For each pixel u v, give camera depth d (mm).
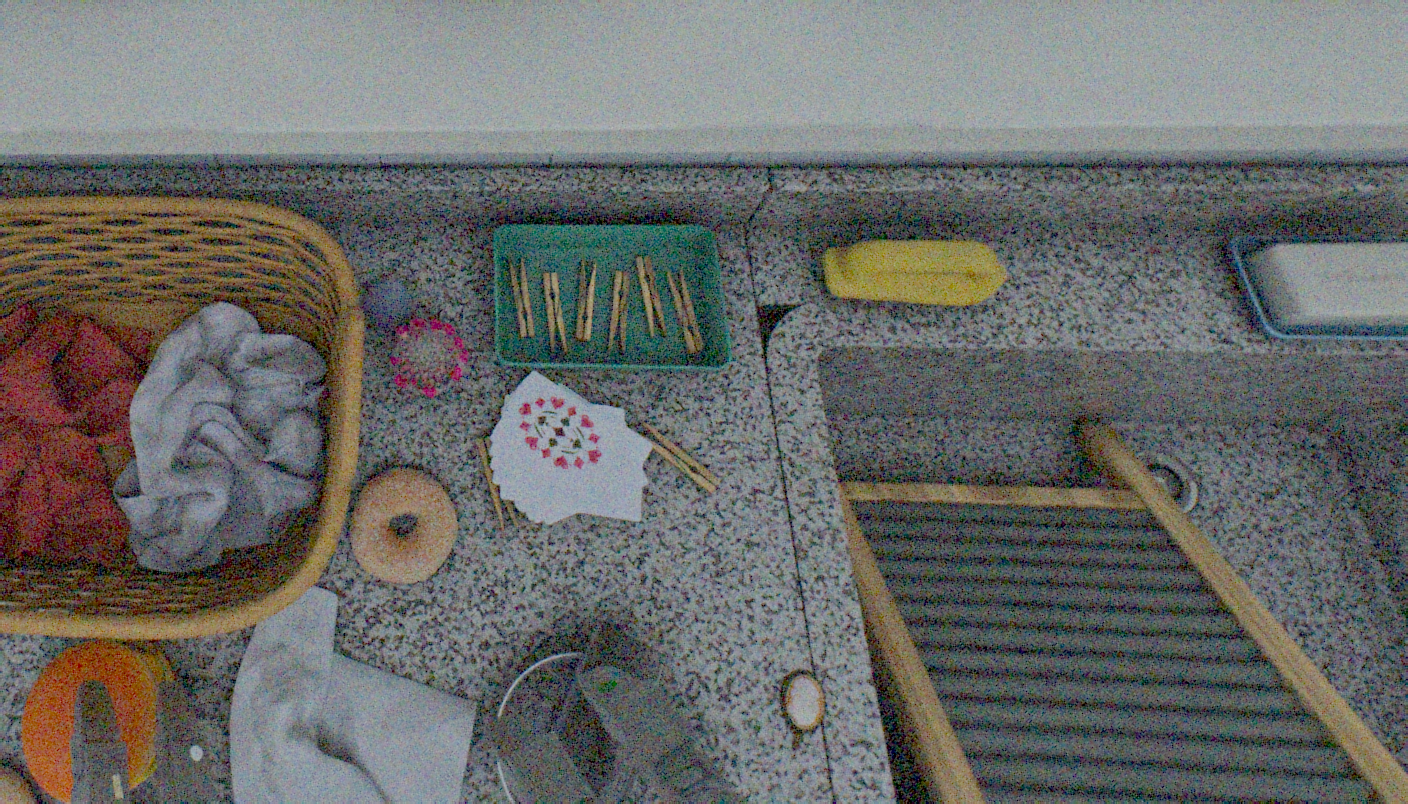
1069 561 803
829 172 739
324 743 654
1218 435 933
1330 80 281
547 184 758
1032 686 706
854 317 766
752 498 708
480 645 678
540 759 413
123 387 729
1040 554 808
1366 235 758
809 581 678
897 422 967
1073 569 790
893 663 721
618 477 710
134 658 641
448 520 699
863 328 761
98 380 771
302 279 735
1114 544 815
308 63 319
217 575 687
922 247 710
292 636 673
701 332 767
